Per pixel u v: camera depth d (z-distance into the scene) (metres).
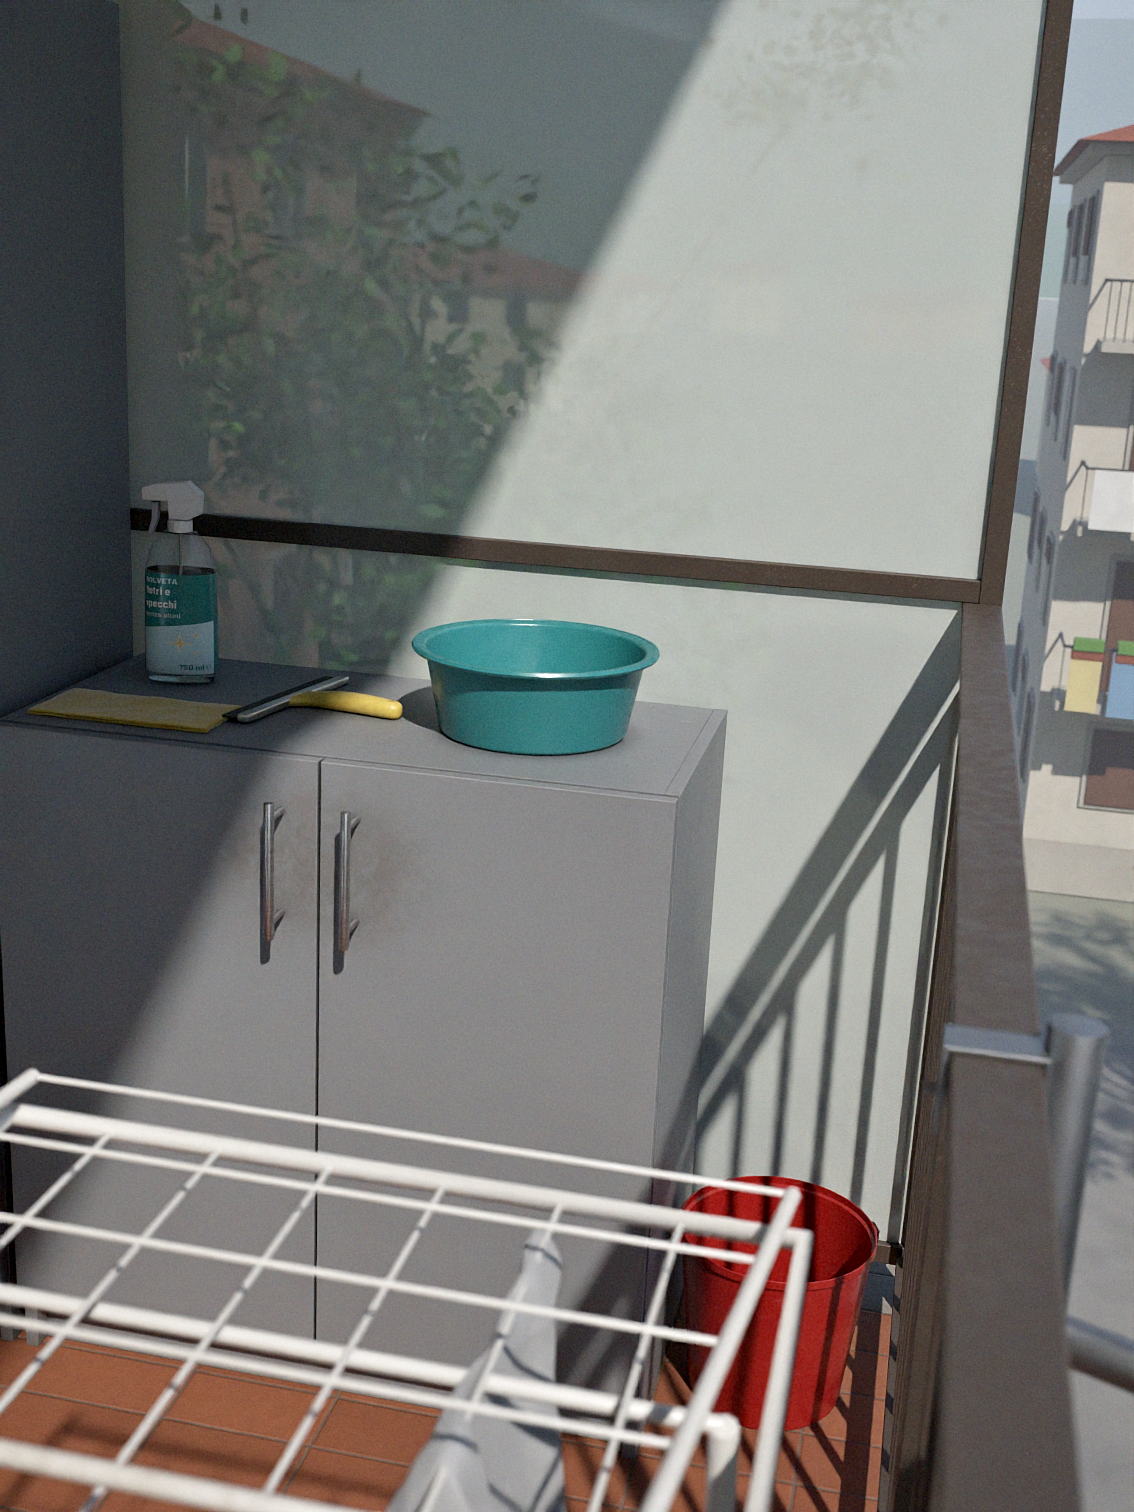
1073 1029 0.930
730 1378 2.224
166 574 2.251
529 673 1.986
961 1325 0.698
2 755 2.084
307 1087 2.112
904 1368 1.860
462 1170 2.094
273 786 2.016
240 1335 0.934
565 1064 2.027
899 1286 2.399
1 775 2.091
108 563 2.373
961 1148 0.839
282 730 2.106
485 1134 2.075
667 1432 2.226
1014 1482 0.609
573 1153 2.055
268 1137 2.143
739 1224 1.032
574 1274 2.098
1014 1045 0.944
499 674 1.990
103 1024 2.152
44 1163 2.227
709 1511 0.911
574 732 2.047
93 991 2.143
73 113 2.157
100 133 2.228
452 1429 0.841
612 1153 2.044
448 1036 2.051
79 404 2.248
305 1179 2.147
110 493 2.357
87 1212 2.232
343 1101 2.106
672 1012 2.069
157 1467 2.117
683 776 2.002
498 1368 0.931
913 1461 1.375
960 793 1.408
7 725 2.076
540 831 1.957
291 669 2.405
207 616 2.272
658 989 1.976
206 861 2.061
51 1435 2.164
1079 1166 0.944
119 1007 2.141
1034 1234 0.767
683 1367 2.358
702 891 2.243
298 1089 2.115
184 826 2.055
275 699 2.215
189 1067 2.141
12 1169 2.241
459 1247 2.124
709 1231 1.034
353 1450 2.164
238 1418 2.212
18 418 2.106
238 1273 2.206
